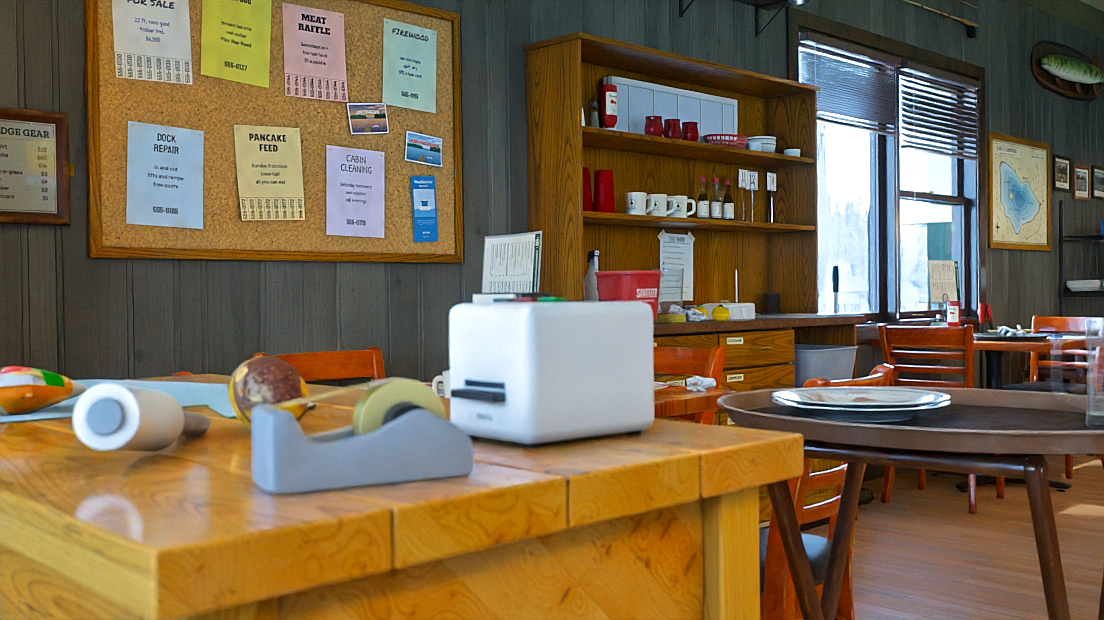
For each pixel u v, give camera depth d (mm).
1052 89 7294
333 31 3337
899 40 5850
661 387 2602
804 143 4812
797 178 4842
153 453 916
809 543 2264
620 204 4260
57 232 2777
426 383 3079
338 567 644
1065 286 7504
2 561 840
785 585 2030
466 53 3727
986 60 6609
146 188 2925
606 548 881
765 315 4431
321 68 3307
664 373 3319
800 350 4343
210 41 3052
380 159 3459
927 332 4814
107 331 2868
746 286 4851
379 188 3456
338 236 3354
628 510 825
